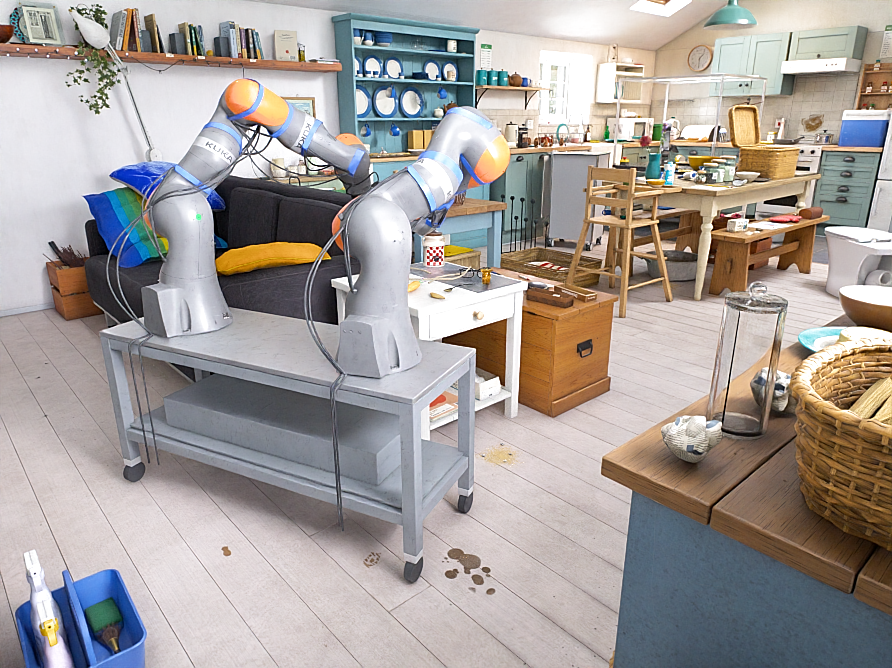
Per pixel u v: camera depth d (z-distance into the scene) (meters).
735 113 4.672
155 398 2.757
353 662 1.418
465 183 1.814
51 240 3.989
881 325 1.128
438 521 1.913
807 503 0.651
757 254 4.438
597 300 2.622
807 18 6.596
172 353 1.827
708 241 4.065
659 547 0.723
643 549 0.741
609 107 7.536
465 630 1.506
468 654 1.438
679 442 0.699
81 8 3.805
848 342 0.742
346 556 1.761
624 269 3.815
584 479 2.133
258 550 1.786
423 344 1.834
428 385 1.553
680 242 5.681
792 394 0.626
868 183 5.995
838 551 0.580
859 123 5.972
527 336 2.579
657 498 0.698
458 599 1.603
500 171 1.754
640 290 4.462
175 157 4.370
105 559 1.751
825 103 6.630
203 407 1.950
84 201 4.060
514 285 2.357
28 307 3.980
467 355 1.752
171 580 1.671
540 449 2.326
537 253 5.020
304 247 2.522
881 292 1.221
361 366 1.594
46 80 3.773
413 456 1.529
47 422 2.541
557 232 5.897
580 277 4.438
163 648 1.456
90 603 1.544
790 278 4.785
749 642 0.660
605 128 7.582
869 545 0.589
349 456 1.724
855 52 6.144
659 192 3.862
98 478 2.145
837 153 6.136
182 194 1.824
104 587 1.559
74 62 3.846
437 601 1.596
